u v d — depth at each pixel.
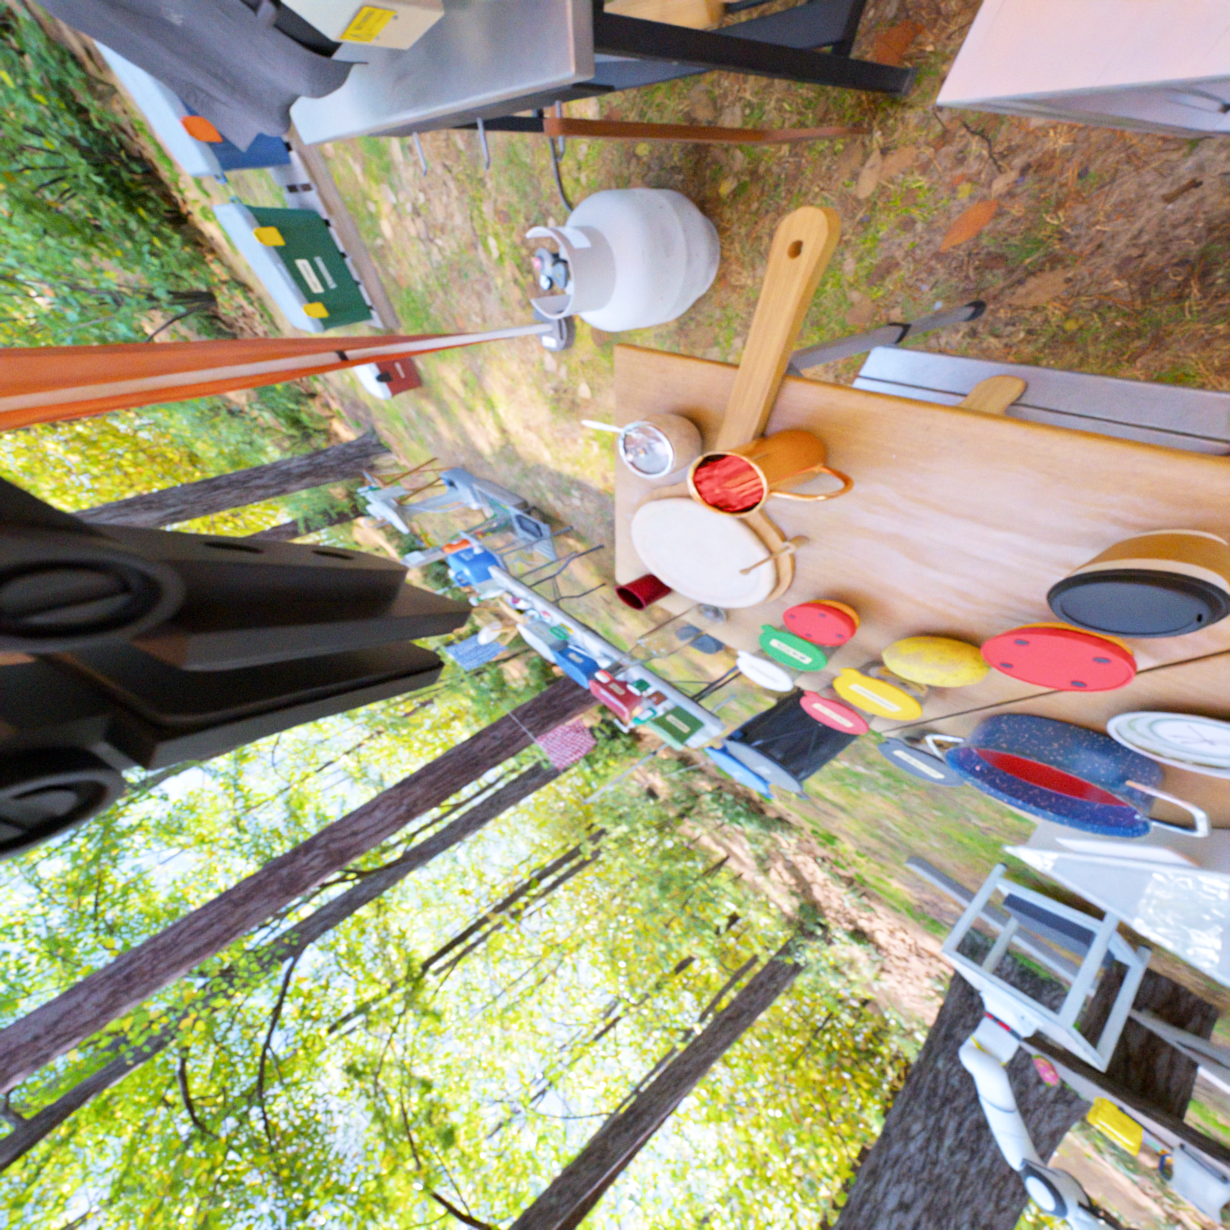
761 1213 14.619
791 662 0.602
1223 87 0.403
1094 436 0.258
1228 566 0.223
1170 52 0.212
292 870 3.691
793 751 1.654
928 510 0.357
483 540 3.425
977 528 0.341
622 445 0.491
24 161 2.909
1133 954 1.820
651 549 0.714
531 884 12.880
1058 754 0.389
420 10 0.357
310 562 0.050
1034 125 0.601
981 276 0.743
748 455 0.344
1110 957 1.860
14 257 4.001
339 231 1.937
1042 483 0.290
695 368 0.409
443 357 2.304
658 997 19.101
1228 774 0.331
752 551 0.516
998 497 0.314
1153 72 0.218
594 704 5.088
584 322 1.439
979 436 0.294
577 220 0.880
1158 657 0.320
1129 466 0.254
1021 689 0.427
